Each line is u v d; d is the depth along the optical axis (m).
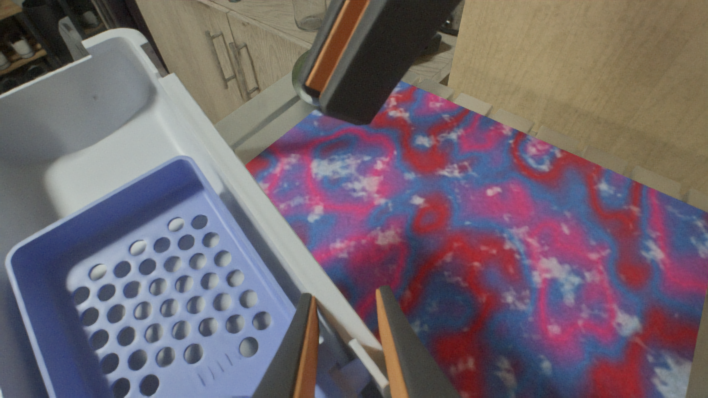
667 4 0.358
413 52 0.086
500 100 0.549
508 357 0.270
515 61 0.496
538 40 0.459
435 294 0.301
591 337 0.277
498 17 0.472
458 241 0.331
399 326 0.093
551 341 0.276
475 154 0.396
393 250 0.327
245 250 0.150
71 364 0.127
